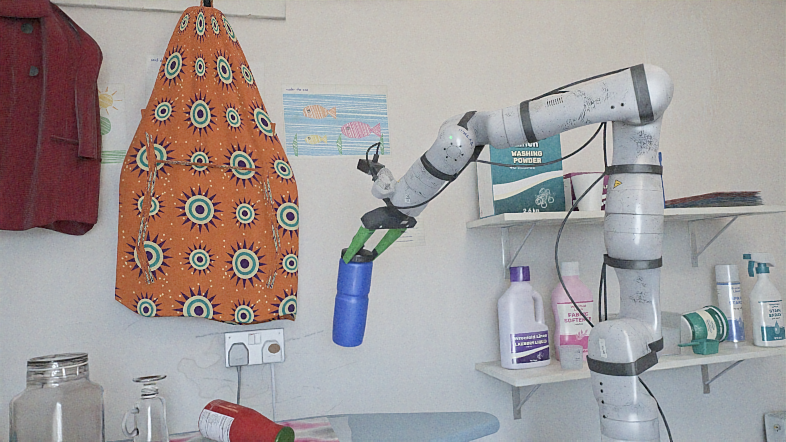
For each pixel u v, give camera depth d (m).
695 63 1.854
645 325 0.929
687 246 1.784
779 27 1.964
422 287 1.546
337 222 1.500
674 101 1.819
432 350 1.538
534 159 1.504
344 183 1.514
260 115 1.398
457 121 0.993
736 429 1.773
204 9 1.383
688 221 1.789
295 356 1.442
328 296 1.477
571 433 1.624
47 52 1.234
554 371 1.391
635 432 0.886
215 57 1.362
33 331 1.295
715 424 1.754
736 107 1.884
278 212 1.396
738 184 1.858
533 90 1.689
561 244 1.668
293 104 1.495
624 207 0.899
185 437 1.228
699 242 1.798
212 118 1.359
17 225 1.229
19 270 1.298
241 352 1.356
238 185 1.374
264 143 1.395
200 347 1.385
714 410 1.758
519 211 1.480
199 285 1.335
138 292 1.298
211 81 1.359
